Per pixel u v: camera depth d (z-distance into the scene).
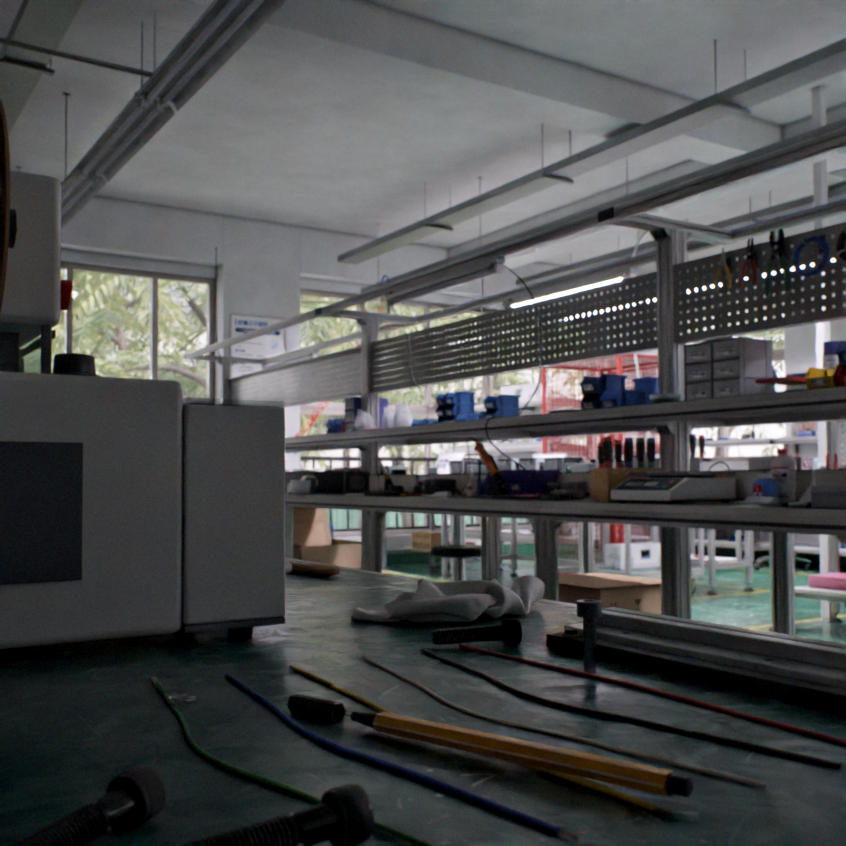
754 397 3.056
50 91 5.997
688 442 3.692
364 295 5.117
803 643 0.479
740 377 3.153
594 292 4.080
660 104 6.009
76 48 5.401
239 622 0.614
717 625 0.539
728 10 4.998
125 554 0.576
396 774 0.336
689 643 0.527
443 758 0.355
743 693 0.458
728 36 5.293
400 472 5.826
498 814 0.295
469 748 0.355
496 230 9.422
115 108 6.277
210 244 8.736
